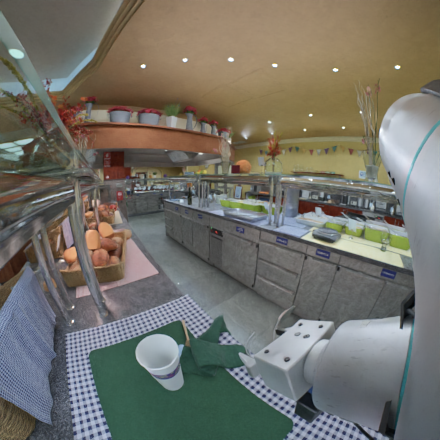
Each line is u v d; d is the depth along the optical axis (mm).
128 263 872
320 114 2657
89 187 758
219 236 2210
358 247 1072
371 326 81
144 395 222
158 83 1812
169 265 2508
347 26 479
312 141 4468
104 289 608
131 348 359
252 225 1698
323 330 140
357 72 1057
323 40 778
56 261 727
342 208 3655
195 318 532
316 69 1311
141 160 5357
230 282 2145
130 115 2042
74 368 207
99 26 571
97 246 746
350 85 1387
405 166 51
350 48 730
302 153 4828
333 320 1125
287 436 129
